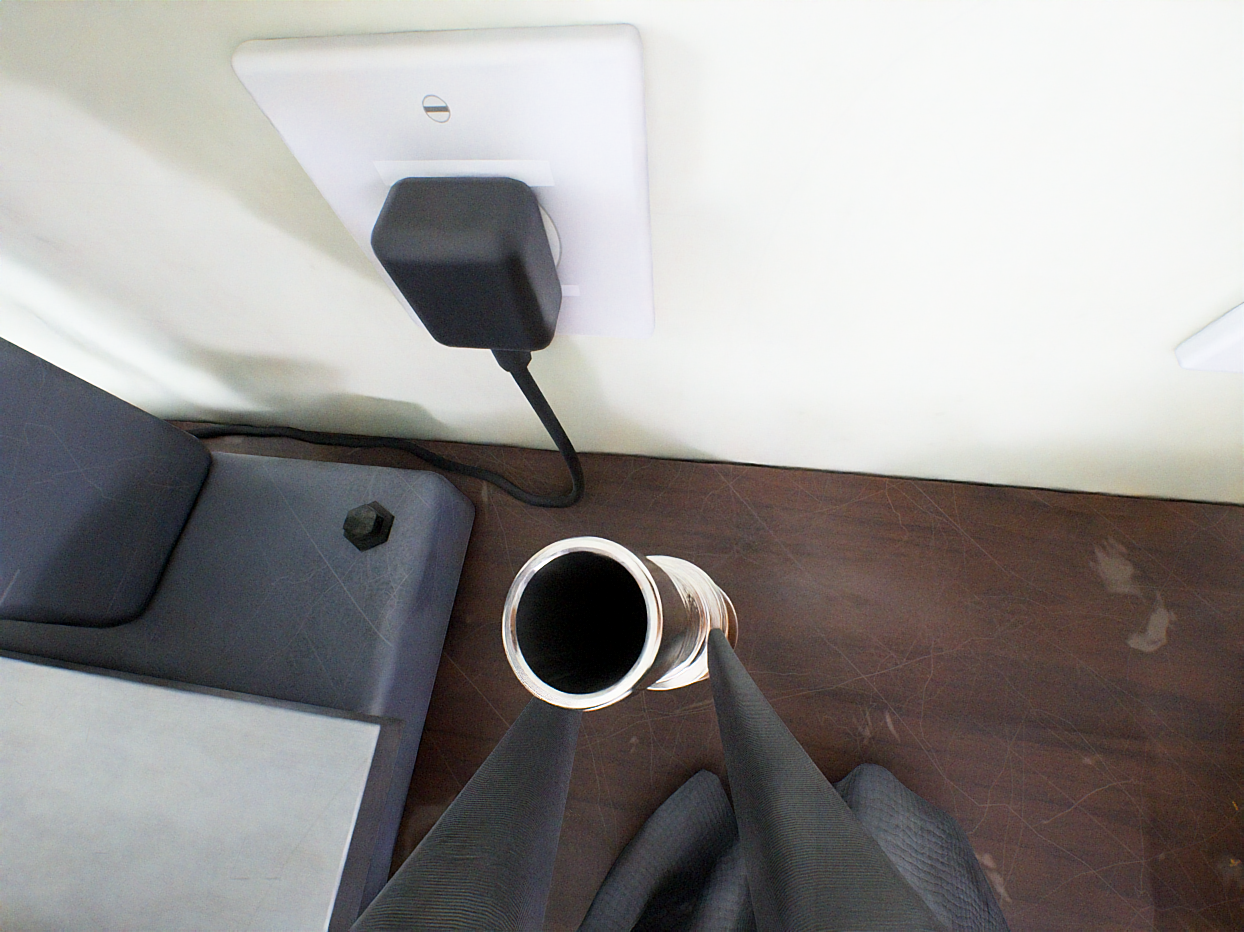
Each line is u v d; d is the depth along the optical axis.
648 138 0.109
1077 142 0.098
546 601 0.084
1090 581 0.223
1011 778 0.198
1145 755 0.197
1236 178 0.099
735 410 0.213
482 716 0.224
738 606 0.233
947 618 0.223
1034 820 0.192
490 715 0.224
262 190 0.135
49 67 0.108
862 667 0.218
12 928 0.121
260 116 0.114
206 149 0.124
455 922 0.052
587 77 0.091
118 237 0.159
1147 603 0.218
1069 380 0.166
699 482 0.257
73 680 0.144
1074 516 0.235
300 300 0.179
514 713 0.223
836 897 0.053
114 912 0.121
